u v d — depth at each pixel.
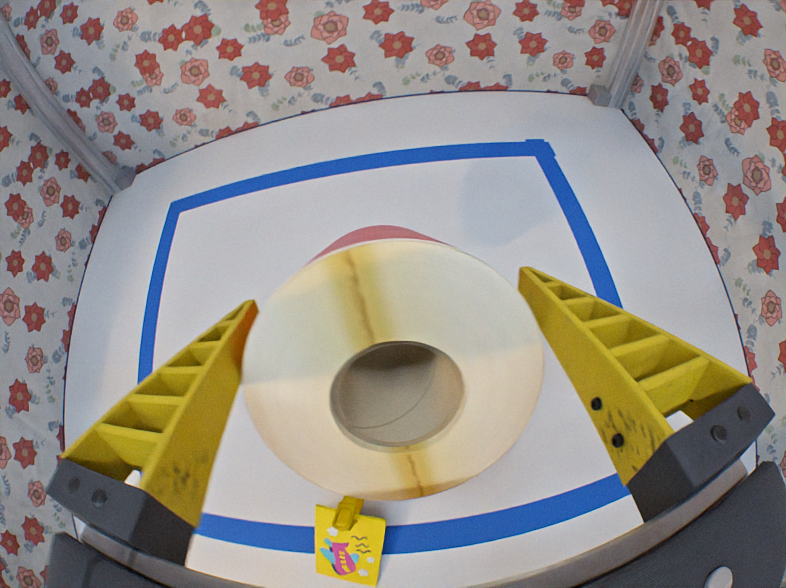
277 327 0.084
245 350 0.085
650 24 0.280
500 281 0.086
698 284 0.325
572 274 0.353
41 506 0.177
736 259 0.282
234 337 0.089
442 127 0.474
